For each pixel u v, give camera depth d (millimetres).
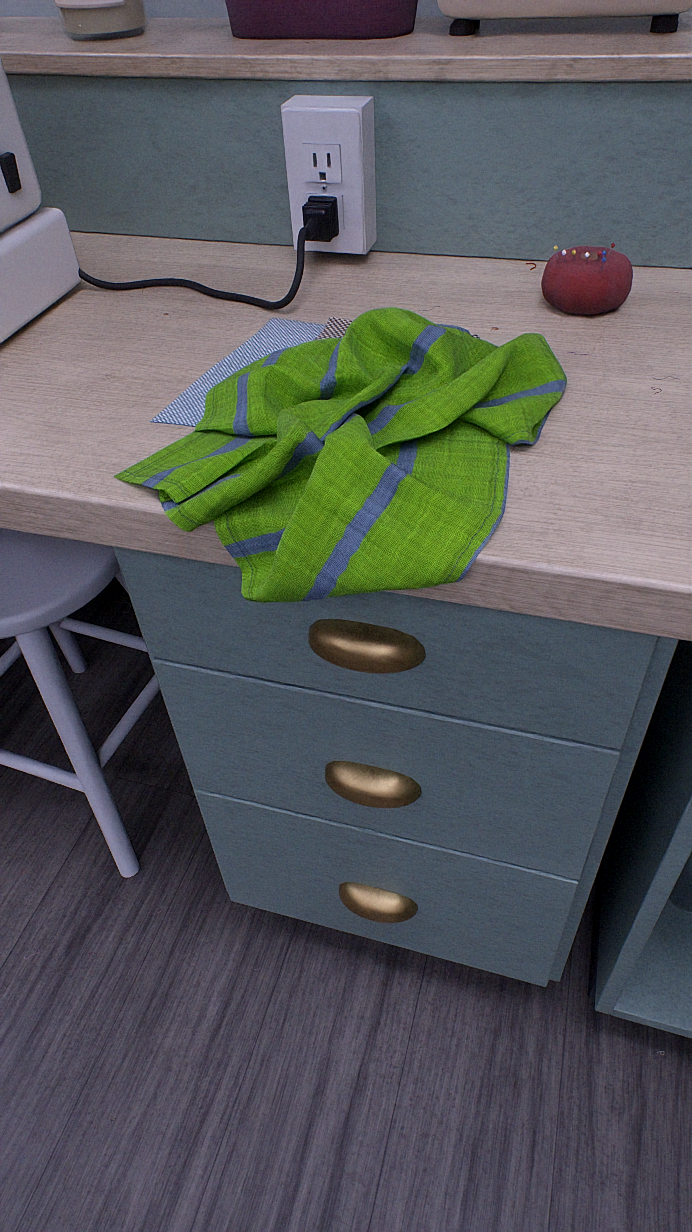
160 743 1298
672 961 909
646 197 679
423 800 702
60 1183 875
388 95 681
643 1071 927
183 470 490
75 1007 1006
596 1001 886
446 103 673
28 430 558
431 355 547
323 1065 945
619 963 798
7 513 526
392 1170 869
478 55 642
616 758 588
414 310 674
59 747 1302
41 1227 849
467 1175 863
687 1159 866
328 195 708
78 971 1038
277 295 710
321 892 892
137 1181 873
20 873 1142
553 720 579
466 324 650
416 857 776
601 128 655
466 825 710
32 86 762
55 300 702
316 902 914
